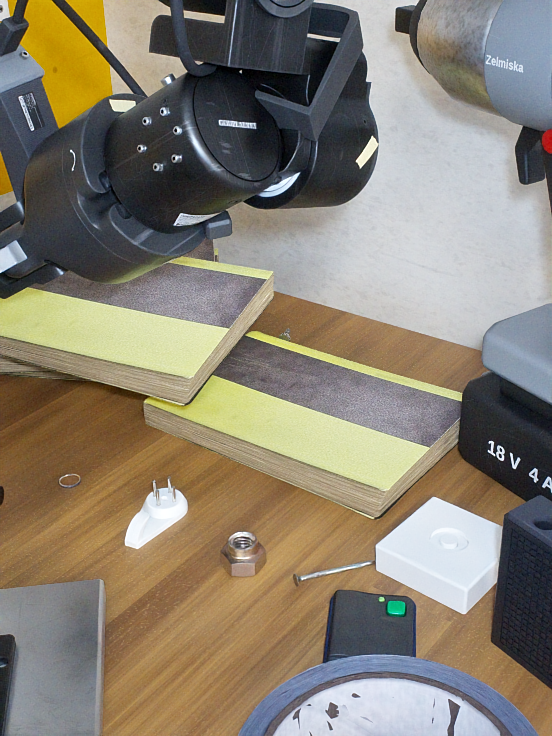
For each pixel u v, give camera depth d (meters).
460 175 0.710
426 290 0.767
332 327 0.705
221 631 0.449
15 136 0.458
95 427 0.599
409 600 0.446
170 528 0.513
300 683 0.353
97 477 0.554
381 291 0.793
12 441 0.587
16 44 0.459
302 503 0.529
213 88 0.404
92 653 0.421
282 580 0.477
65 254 0.445
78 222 0.429
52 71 0.820
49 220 0.438
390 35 0.698
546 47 0.432
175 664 0.432
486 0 0.463
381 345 0.680
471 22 0.467
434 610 0.457
